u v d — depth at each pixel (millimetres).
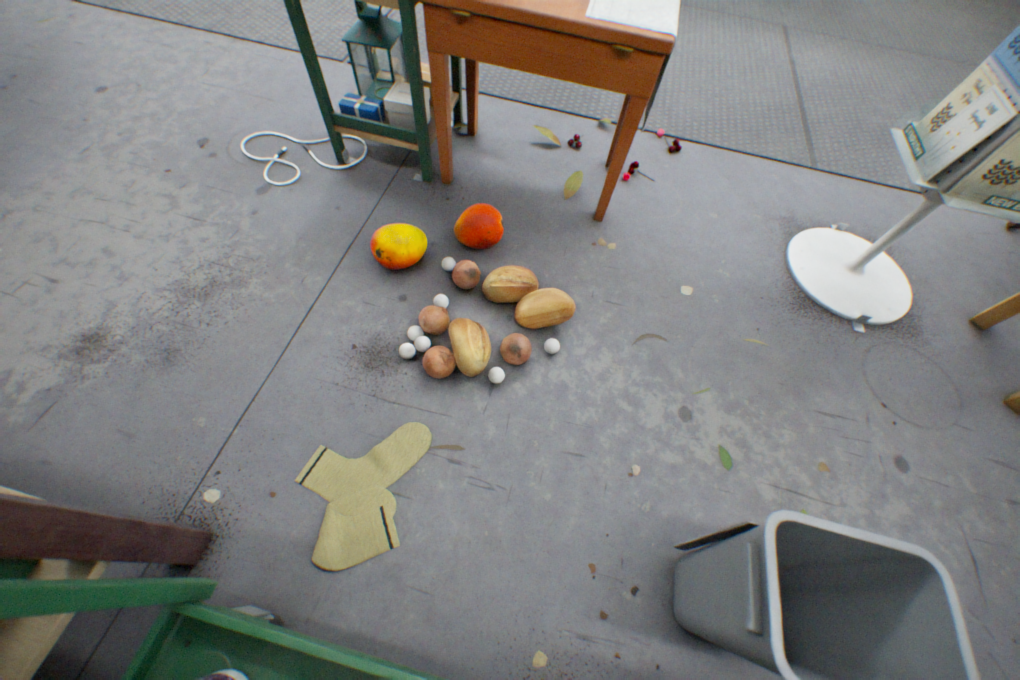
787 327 1093
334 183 1230
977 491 904
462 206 1225
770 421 949
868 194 1419
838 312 1122
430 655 681
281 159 1265
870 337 1099
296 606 699
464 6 851
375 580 728
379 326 992
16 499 431
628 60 864
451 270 1082
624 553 783
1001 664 741
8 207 1083
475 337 899
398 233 999
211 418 848
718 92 1677
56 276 989
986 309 1141
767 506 850
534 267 1127
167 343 924
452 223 1186
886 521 854
